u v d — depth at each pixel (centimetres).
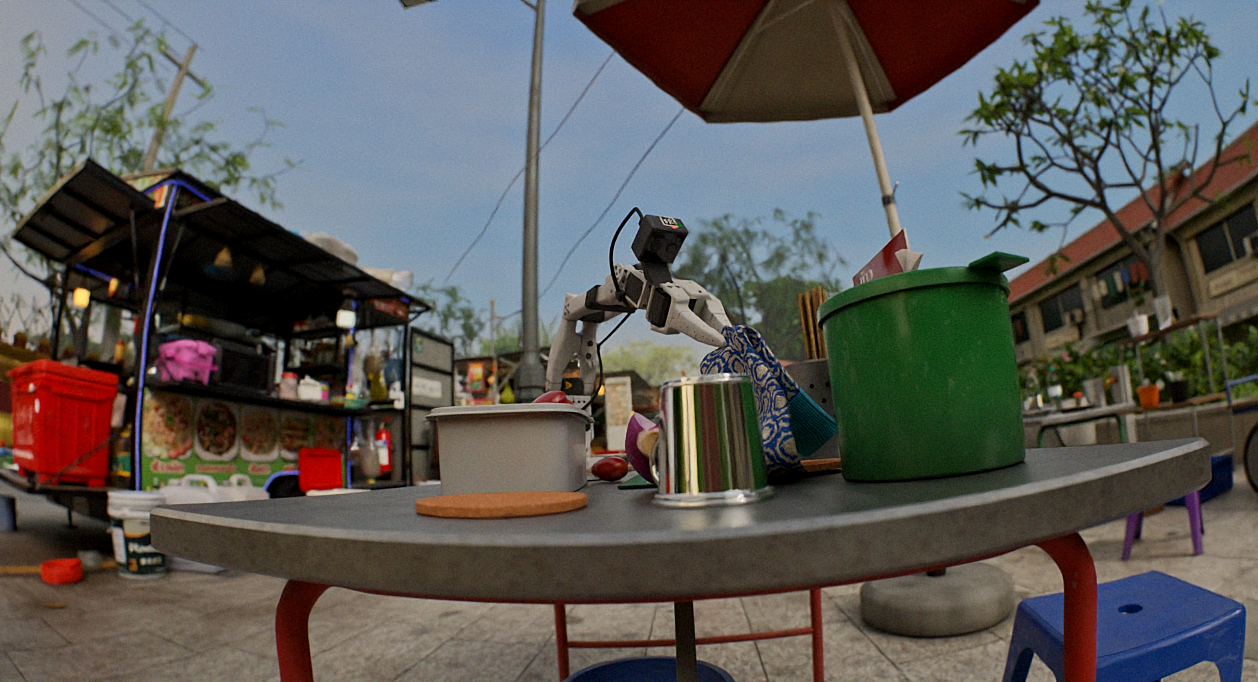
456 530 19.5
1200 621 28.7
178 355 189.9
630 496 33.7
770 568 17.5
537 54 625.4
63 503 178.6
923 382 25.7
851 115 255.3
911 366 26.2
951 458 24.5
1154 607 37.1
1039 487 17.4
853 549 17.5
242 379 233.8
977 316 25.4
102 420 161.5
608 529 19.2
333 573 18.4
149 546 148.4
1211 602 30.8
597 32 195.9
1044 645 42.9
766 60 234.1
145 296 187.7
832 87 245.8
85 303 227.1
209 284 366.7
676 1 194.9
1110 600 43.9
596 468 53.3
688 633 37.5
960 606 106.6
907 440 25.9
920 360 25.9
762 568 17.6
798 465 33.3
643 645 92.8
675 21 204.0
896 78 235.2
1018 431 25.2
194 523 19.1
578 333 72.0
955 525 17.3
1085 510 16.8
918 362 25.9
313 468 300.2
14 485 109.0
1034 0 161.2
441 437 37.3
